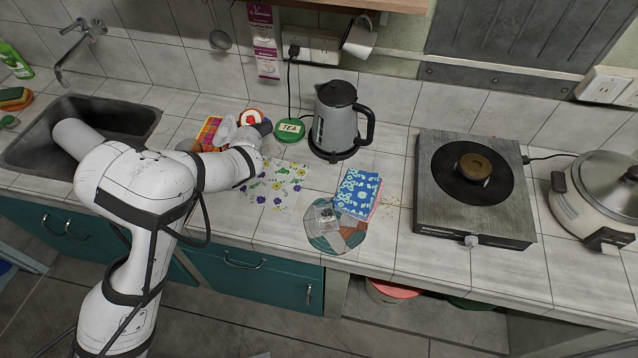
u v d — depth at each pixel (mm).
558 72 939
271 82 1198
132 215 352
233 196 1048
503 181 971
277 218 1004
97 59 1304
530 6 825
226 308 1626
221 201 1038
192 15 1053
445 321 1535
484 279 899
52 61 1372
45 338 1551
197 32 1099
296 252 945
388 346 1531
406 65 1036
